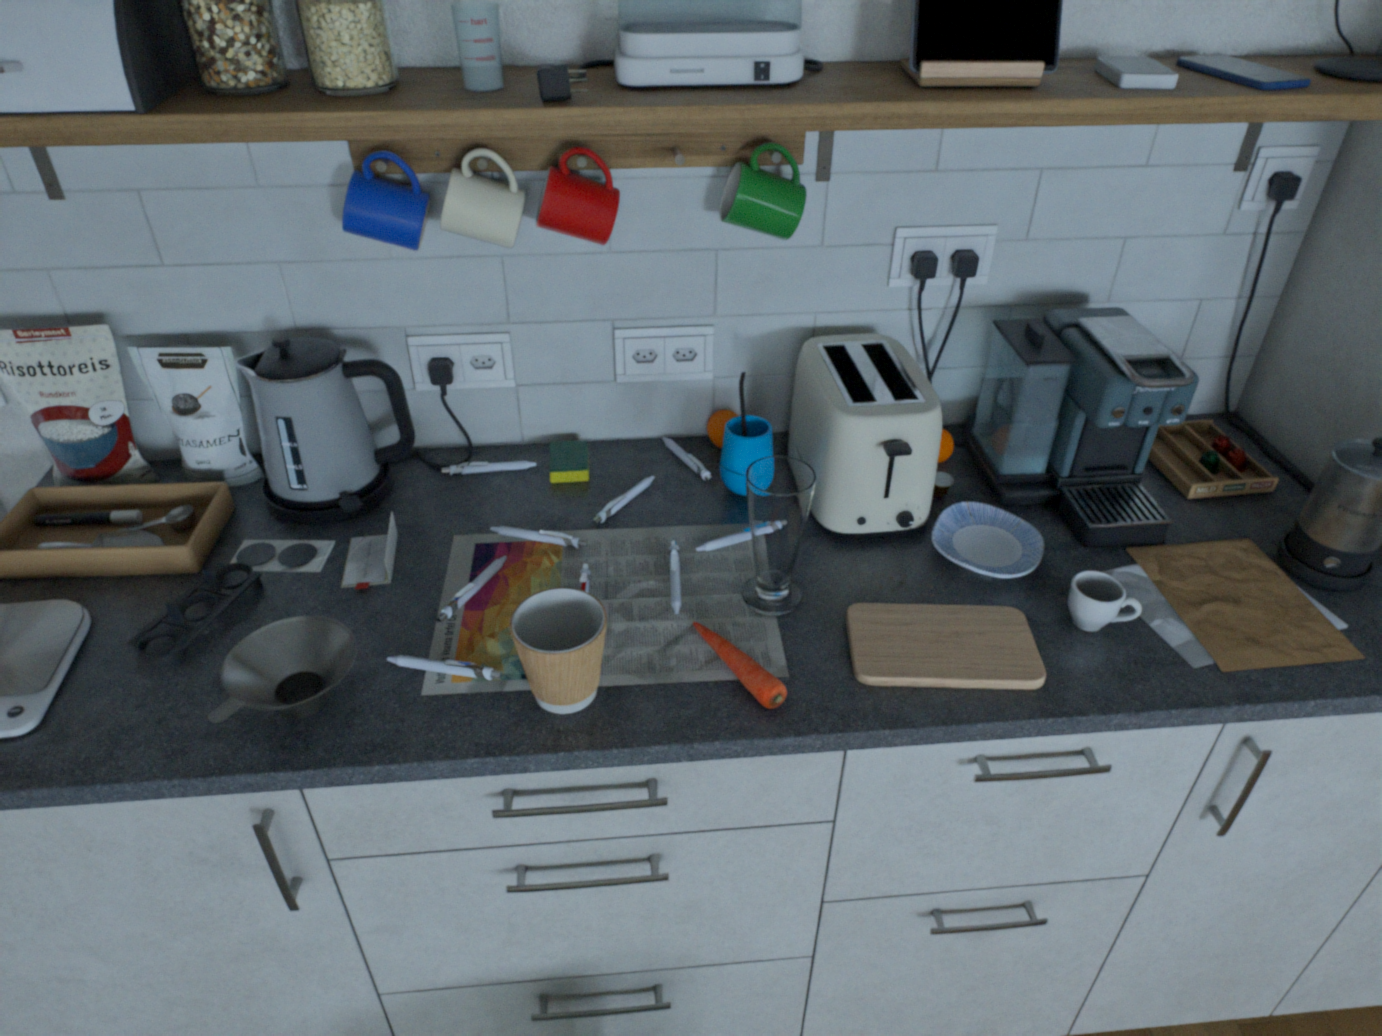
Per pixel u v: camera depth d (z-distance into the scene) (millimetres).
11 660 1087
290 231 1274
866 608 1174
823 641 1147
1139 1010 1528
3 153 1185
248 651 1050
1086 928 1357
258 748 1011
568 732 1031
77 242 1257
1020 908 1308
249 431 1446
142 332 1338
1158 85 1094
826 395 1247
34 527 1312
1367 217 1298
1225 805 1205
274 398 1241
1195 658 1124
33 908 1105
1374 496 1142
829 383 1272
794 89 1087
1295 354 1447
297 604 1196
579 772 1051
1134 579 1241
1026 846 1219
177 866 1084
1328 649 1137
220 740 1020
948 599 1209
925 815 1159
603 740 1022
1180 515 1357
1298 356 1441
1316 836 1268
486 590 1218
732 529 1324
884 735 1038
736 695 1076
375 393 1428
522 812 1032
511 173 1204
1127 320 1303
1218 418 1577
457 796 1056
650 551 1284
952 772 1113
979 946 1359
